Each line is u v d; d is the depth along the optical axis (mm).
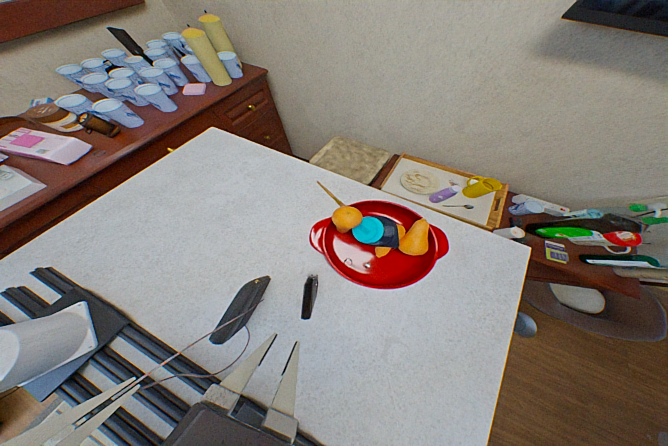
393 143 790
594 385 838
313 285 258
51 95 553
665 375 861
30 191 400
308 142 1085
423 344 322
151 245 389
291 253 389
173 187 457
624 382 845
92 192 478
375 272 367
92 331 295
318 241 329
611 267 611
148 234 400
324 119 833
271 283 361
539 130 502
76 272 361
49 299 339
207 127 629
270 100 790
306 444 248
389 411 281
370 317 338
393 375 301
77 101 482
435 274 377
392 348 318
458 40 402
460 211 664
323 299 350
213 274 366
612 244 561
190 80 619
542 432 764
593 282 593
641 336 802
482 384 299
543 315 963
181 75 578
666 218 404
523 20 340
